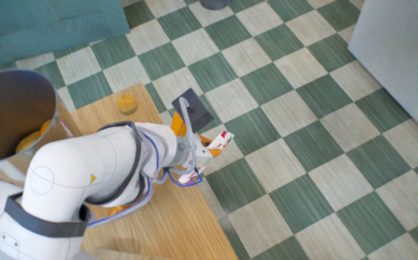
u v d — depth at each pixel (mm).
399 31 1845
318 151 2015
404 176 1918
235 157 2031
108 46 2471
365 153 1992
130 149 568
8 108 935
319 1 2539
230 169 1999
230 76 2290
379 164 1958
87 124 1121
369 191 1893
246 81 2264
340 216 1843
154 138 661
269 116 2138
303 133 2073
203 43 2429
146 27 2529
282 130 2090
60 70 2400
